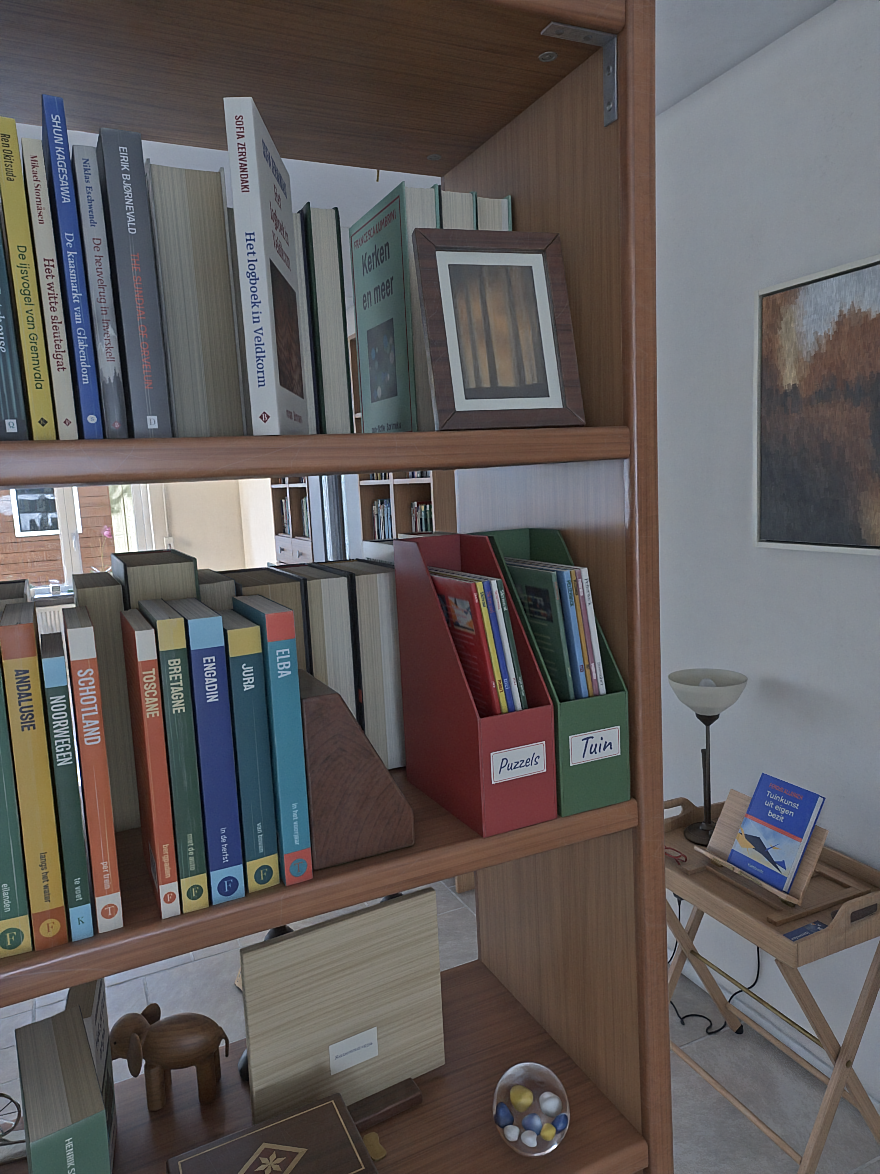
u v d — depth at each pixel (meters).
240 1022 2.608
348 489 3.968
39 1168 0.552
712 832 2.258
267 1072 0.780
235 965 2.911
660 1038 0.770
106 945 0.555
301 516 4.962
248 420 0.750
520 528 0.870
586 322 0.733
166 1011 2.685
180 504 7.952
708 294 2.336
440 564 0.800
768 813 2.019
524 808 0.689
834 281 1.931
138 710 0.584
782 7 1.924
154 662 0.556
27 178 0.502
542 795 0.696
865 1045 2.135
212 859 0.587
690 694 2.188
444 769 0.727
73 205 0.511
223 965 2.915
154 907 0.593
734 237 2.235
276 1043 0.781
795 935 1.825
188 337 0.710
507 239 0.706
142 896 0.610
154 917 0.579
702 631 2.491
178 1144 0.807
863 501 1.918
